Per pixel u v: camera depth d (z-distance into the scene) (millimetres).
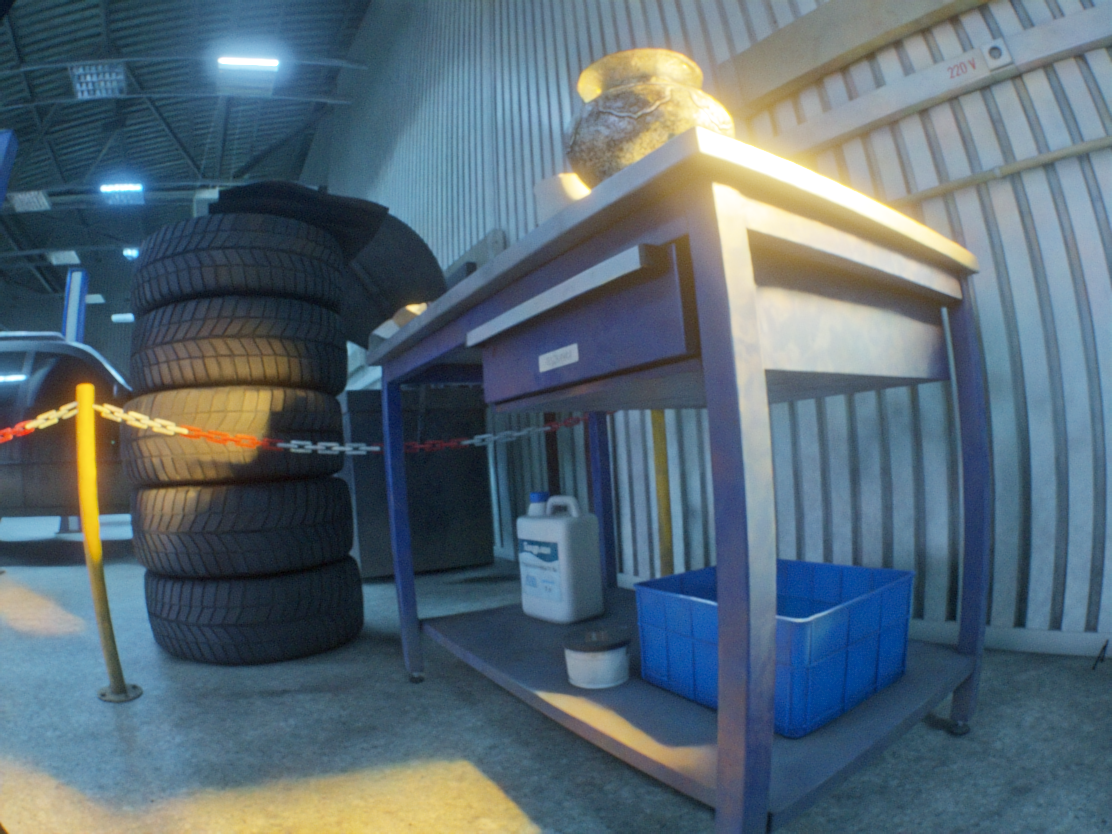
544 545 1388
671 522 1995
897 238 687
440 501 2887
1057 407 1014
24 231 7300
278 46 7357
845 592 908
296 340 1623
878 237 673
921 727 862
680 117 570
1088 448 934
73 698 1007
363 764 949
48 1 3738
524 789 873
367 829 728
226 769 855
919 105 1191
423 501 2844
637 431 2316
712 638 803
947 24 1076
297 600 1558
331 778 882
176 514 1402
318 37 7503
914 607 1334
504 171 3232
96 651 1385
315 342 1687
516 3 3122
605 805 808
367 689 1348
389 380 1408
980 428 804
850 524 1516
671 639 887
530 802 829
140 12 5077
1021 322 1071
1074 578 946
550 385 765
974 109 1082
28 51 4344
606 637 983
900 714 663
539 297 721
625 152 595
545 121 2830
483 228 3476
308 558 1593
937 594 1270
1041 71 889
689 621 848
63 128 6453
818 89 1495
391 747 1030
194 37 5977
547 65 2828
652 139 580
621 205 595
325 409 1718
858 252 639
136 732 923
